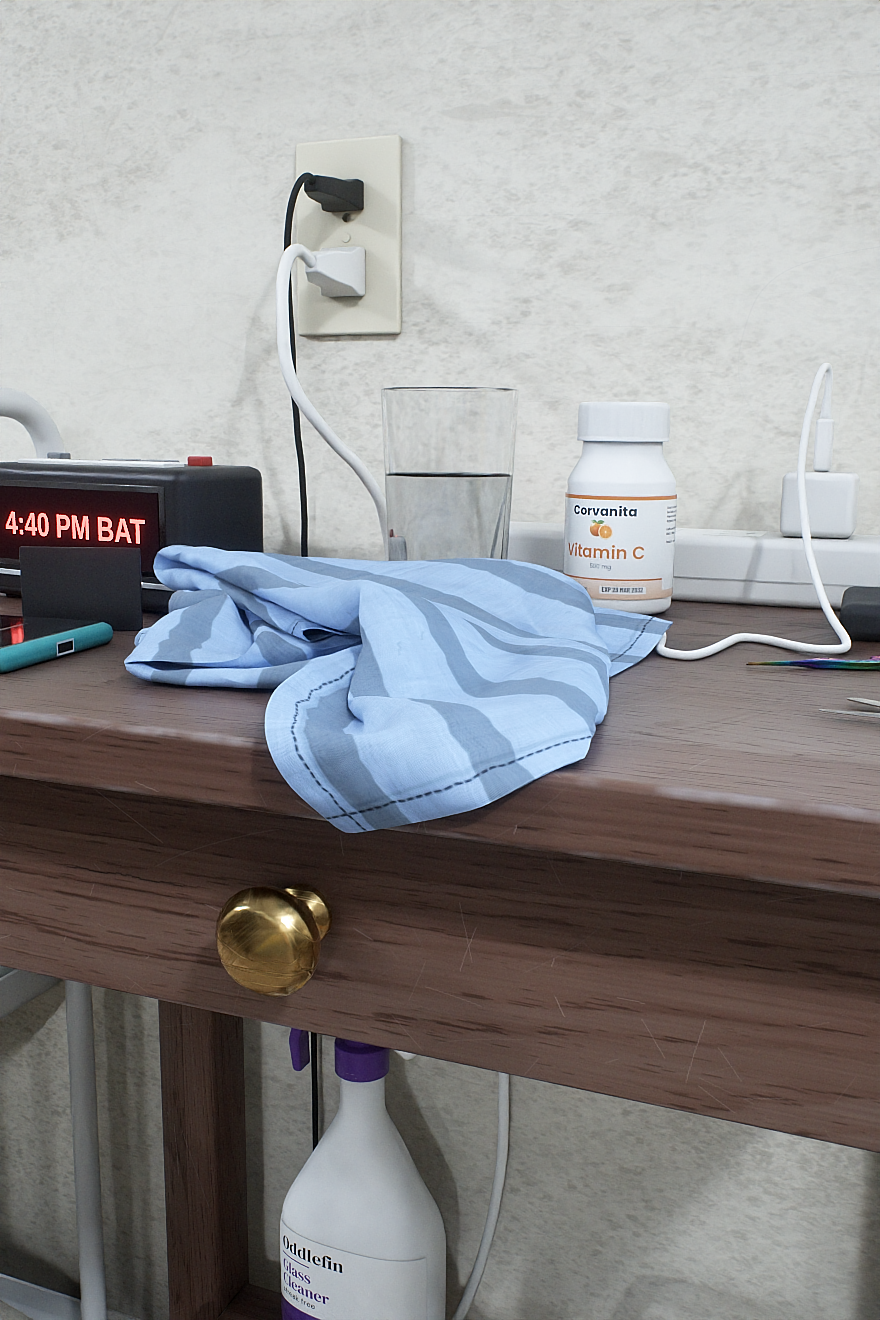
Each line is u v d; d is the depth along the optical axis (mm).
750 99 659
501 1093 795
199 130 784
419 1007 383
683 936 347
